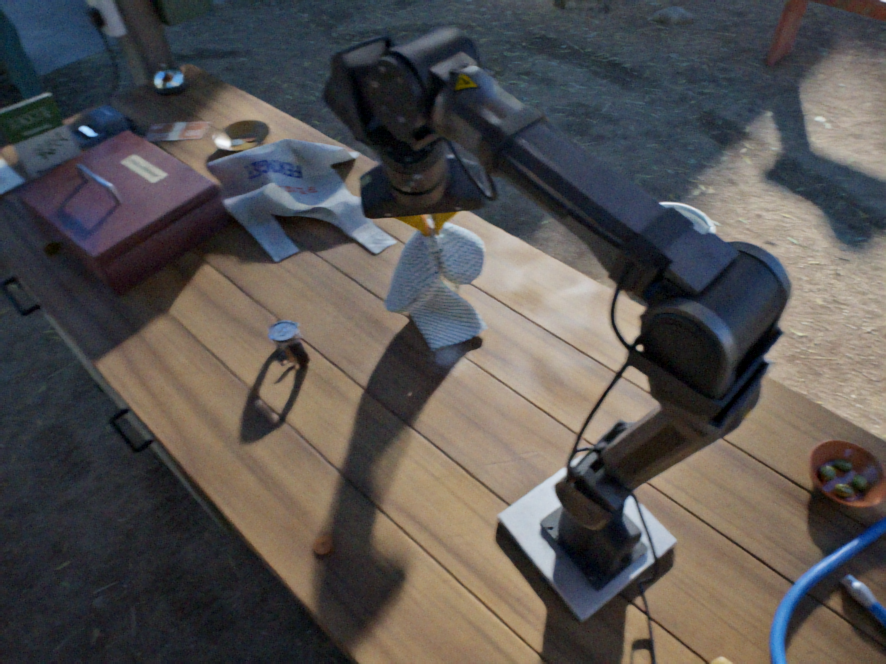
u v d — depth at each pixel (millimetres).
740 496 751
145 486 1822
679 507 746
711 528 731
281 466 809
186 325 981
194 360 933
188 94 1474
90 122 1337
